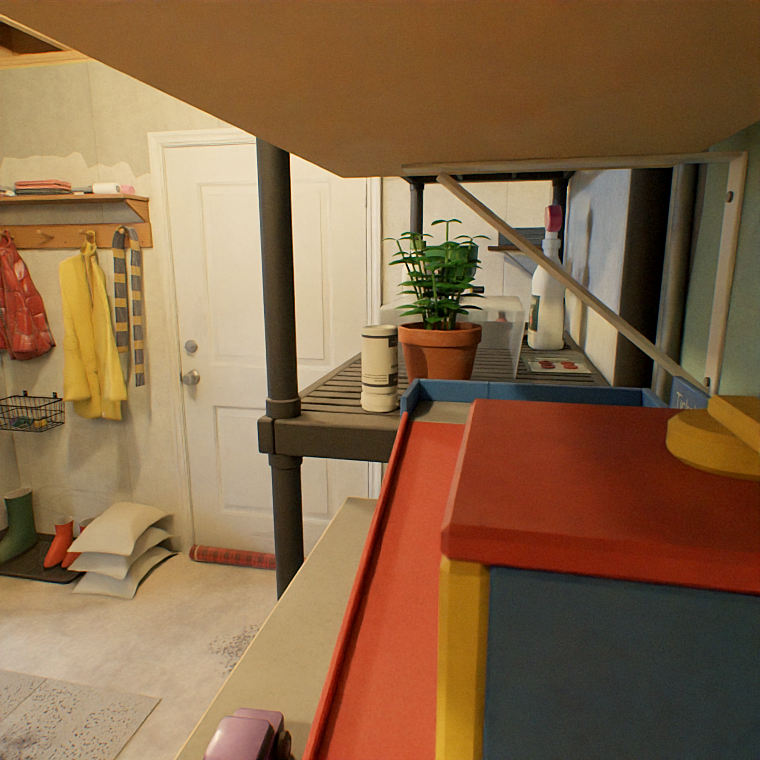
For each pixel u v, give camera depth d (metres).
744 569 0.098
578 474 0.135
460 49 0.199
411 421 0.467
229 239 2.479
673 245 0.507
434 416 0.480
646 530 0.107
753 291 0.377
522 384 0.510
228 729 0.260
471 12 0.169
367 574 0.338
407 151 0.392
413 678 0.281
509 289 2.263
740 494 0.123
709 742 0.106
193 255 2.529
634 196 0.547
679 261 0.506
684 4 0.164
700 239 0.484
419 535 0.360
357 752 0.253
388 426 0.638
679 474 0.134
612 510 0.115
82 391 2.558
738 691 0.103
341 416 0.677
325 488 2.631
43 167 2.599
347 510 0.547
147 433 2.778
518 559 0.107
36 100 2.538
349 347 2.460
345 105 0.273
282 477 0.686
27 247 2.684
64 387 2.538
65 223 2.635
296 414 0.675
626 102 0.269
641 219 0.544
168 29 0.181
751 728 0.104
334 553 0.468
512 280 2.254
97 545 2.490
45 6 0.164
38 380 2.853
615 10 0.168
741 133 0.407
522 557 0.106
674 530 0.107
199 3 0.163
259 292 2.500
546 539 0.106
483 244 2.249
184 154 2.440
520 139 0.353
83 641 2.212
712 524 0.109
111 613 2.386
